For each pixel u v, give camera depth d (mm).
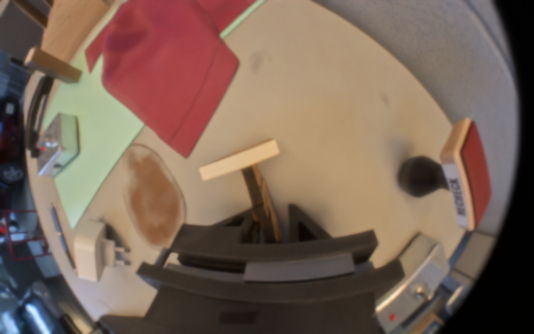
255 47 154
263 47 152
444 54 58
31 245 1862
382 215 91
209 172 80
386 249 81
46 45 211
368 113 113
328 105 125
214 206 135
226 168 78
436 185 50
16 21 194
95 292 150
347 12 131
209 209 135
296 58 141
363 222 96
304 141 126
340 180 111
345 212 104
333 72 128
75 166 195
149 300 128
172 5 161
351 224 100
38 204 236
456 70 52
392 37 104
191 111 156
